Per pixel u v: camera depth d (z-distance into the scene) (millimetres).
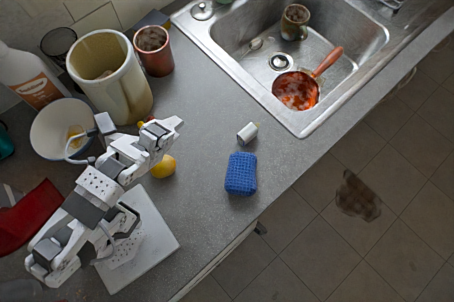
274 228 1473
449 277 1387
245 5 826
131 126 671
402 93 1775
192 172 631
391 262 1410
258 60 943
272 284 1377
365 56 886
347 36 900
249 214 598
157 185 620
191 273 556
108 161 394
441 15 804
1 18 554
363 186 1554
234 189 577
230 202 607
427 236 1456
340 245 1443
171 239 562
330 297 1354
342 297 1353
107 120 446
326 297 1354
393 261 1412
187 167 635
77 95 702
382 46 763
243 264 1410
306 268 1404
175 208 602
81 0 625
